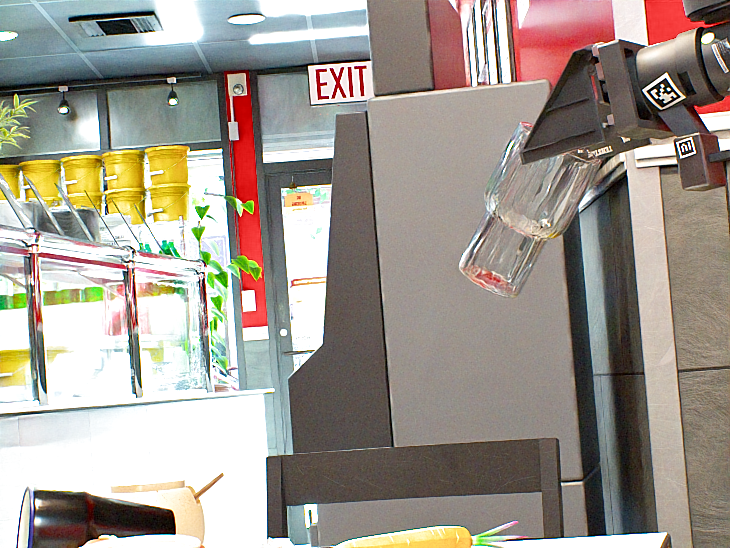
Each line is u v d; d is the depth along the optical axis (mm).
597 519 2883
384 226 2744
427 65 2752
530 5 3873
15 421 5359
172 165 9308
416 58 2756
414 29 2759
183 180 9344
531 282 2695
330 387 2748
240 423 7892
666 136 1447
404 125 2745
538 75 3821
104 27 8439
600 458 3267
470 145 2723
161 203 9295
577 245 2990
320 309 9900
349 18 8745
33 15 8145
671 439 2585
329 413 2747
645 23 2621
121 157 9358
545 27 3617
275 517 2181
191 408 7174
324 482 2184
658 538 1622
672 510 2581
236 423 7826
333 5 8421
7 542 5218
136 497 1661
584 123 1399
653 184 2608
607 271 2981
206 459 7320
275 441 9800
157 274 7308
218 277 9324
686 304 2594
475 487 2129
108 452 6151
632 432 2834
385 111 2752
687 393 2588
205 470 7291
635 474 2837
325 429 2747
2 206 6811
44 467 5556
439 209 2728
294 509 9814
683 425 2587
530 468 2099
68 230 7021
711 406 2581
